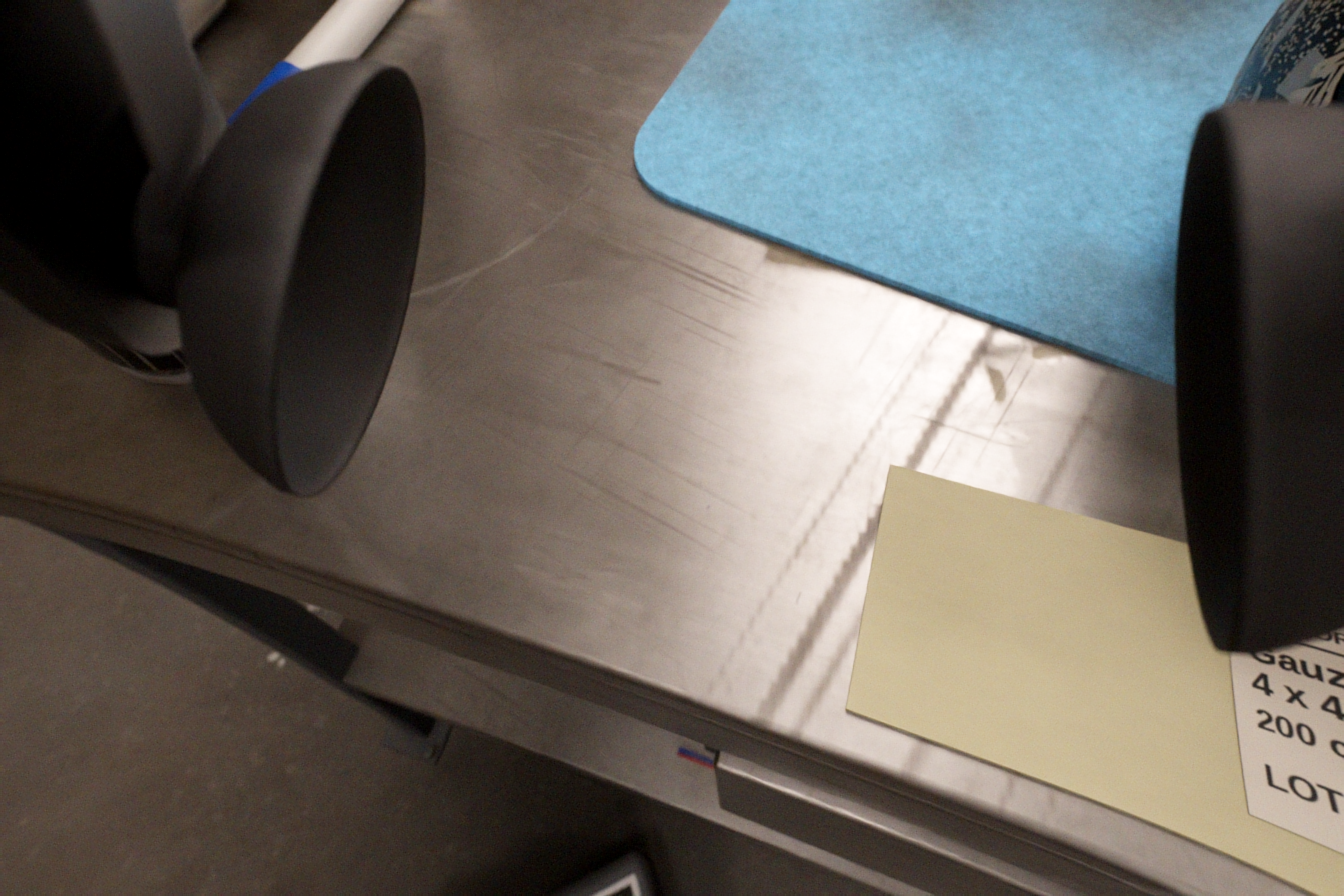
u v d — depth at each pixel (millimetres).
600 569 209
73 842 914
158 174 60
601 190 282
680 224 272
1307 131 51
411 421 236
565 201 280
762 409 232
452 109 308
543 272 264
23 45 55
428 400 240
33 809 935
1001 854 204
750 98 299
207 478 230
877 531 211
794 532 212
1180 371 82
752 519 214
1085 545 205
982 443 223
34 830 925
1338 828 173
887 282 253
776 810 252
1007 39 307
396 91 77
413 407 239
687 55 318
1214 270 76
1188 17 304
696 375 240
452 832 885
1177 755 180
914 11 320
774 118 293
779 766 214
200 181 62
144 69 54
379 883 865
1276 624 53
